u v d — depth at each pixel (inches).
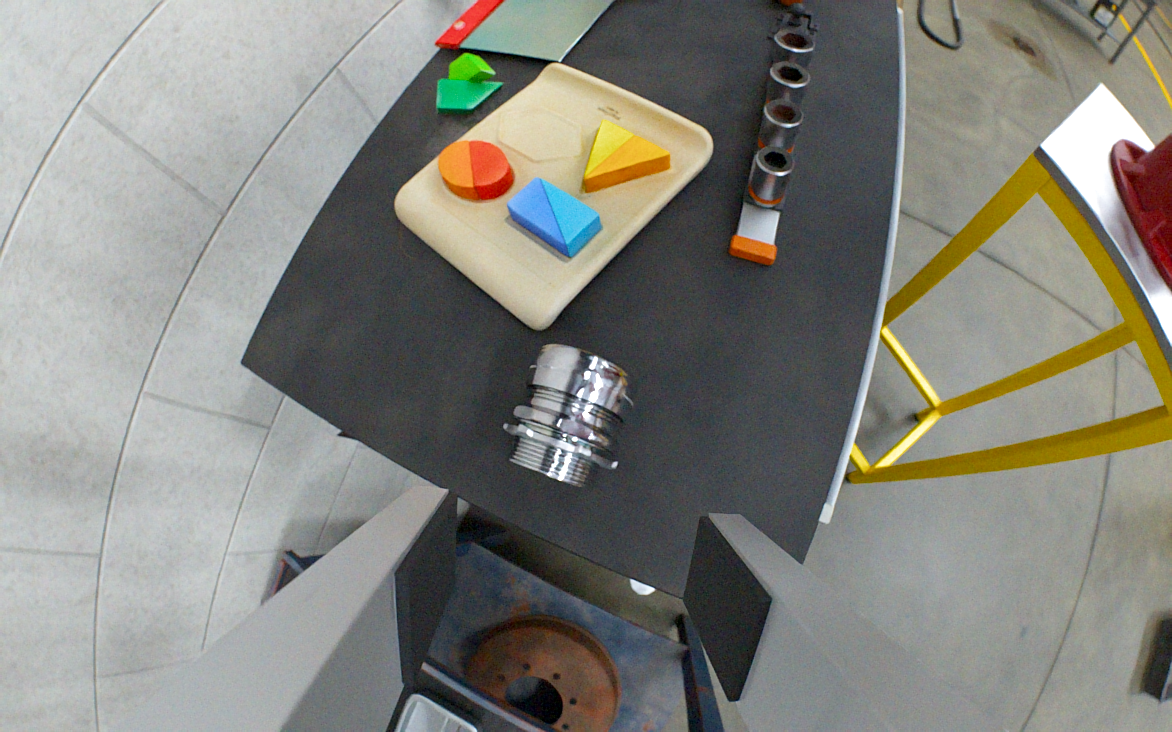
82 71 5.39
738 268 11.00
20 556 6.51
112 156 8.02
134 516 12.59
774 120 9.94
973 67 56.86
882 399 46.01
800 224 11.08
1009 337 44.88
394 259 12.60
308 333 12.45
